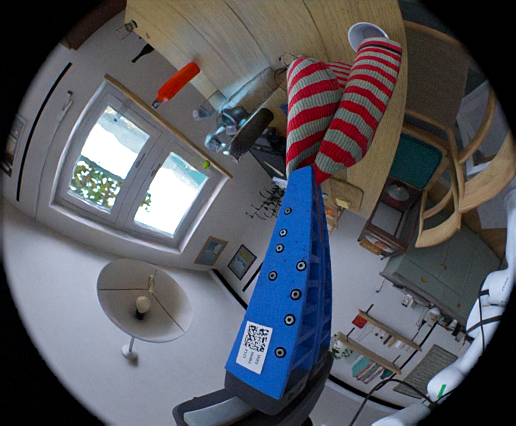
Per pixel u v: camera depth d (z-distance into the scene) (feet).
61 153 1.107
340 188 2.356
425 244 1.394
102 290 0.881
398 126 0.751
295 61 0.256
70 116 0.930
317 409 1.366
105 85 1.392
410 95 0.810
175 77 1.249
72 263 1.500
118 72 1.348
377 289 3.862
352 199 2.379
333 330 4.047
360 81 0.221
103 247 2.858
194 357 2.212
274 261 0.208
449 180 1.754
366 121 0.241
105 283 1.001
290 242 0.212
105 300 0.857
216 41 0.838
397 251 3.037
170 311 1.607
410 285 2.389
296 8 0.319
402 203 3.873
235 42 0.814
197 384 1.501
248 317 0.171
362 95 0.224
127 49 1.071
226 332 3.732
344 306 4.265
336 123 0.260
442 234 0.991
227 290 5.966
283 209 0.264
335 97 0.249
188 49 1.012
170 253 4.929
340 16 0.258
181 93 2.886
